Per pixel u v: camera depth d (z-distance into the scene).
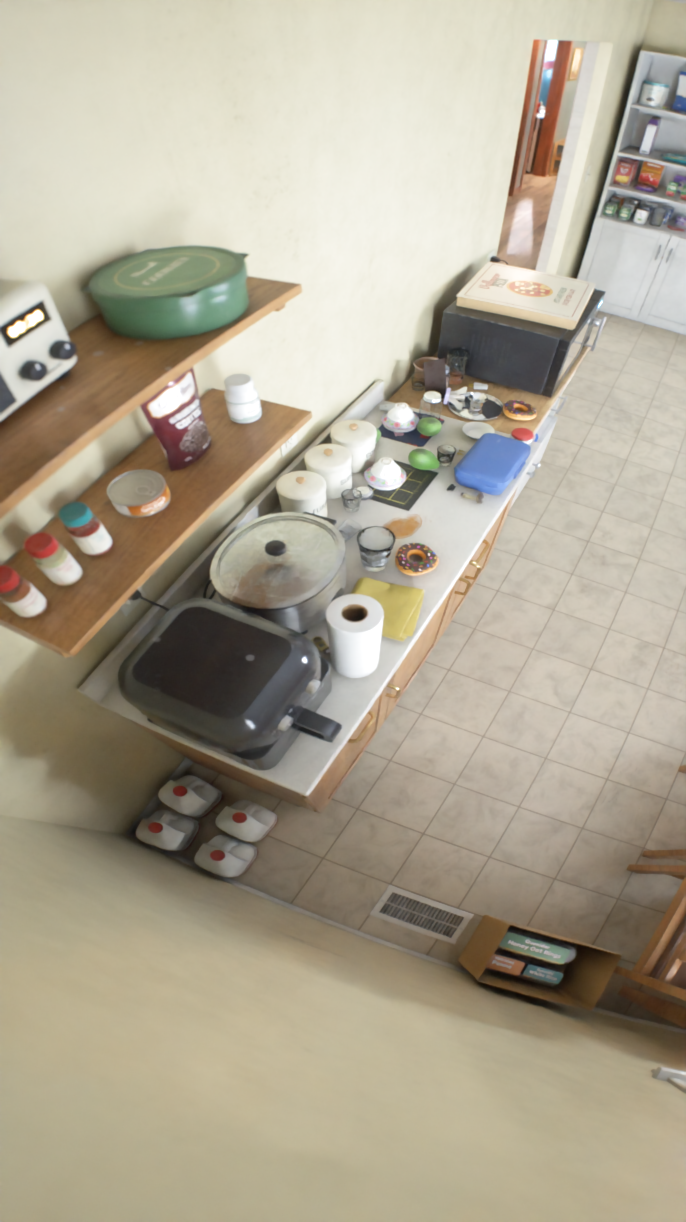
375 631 1.109
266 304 0.751
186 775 1.970
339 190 1.032
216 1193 0.213
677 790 2.018
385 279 1.442
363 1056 0.566
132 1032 0.418
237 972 0.769
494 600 2.467
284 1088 0.406
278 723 1.023
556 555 2.592
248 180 0.815
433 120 1.124
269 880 1.867
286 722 1.024
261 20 0.572
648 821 1.958
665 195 2.829
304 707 1.136
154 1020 0.466
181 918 0.991
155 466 0.977
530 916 1.788
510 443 1.628
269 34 0.604
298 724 1.137
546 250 3.063
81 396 0.645
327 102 0.815
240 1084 0.386
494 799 2.022
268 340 1.168
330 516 1.574
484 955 1.495
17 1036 0.323
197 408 0.902
